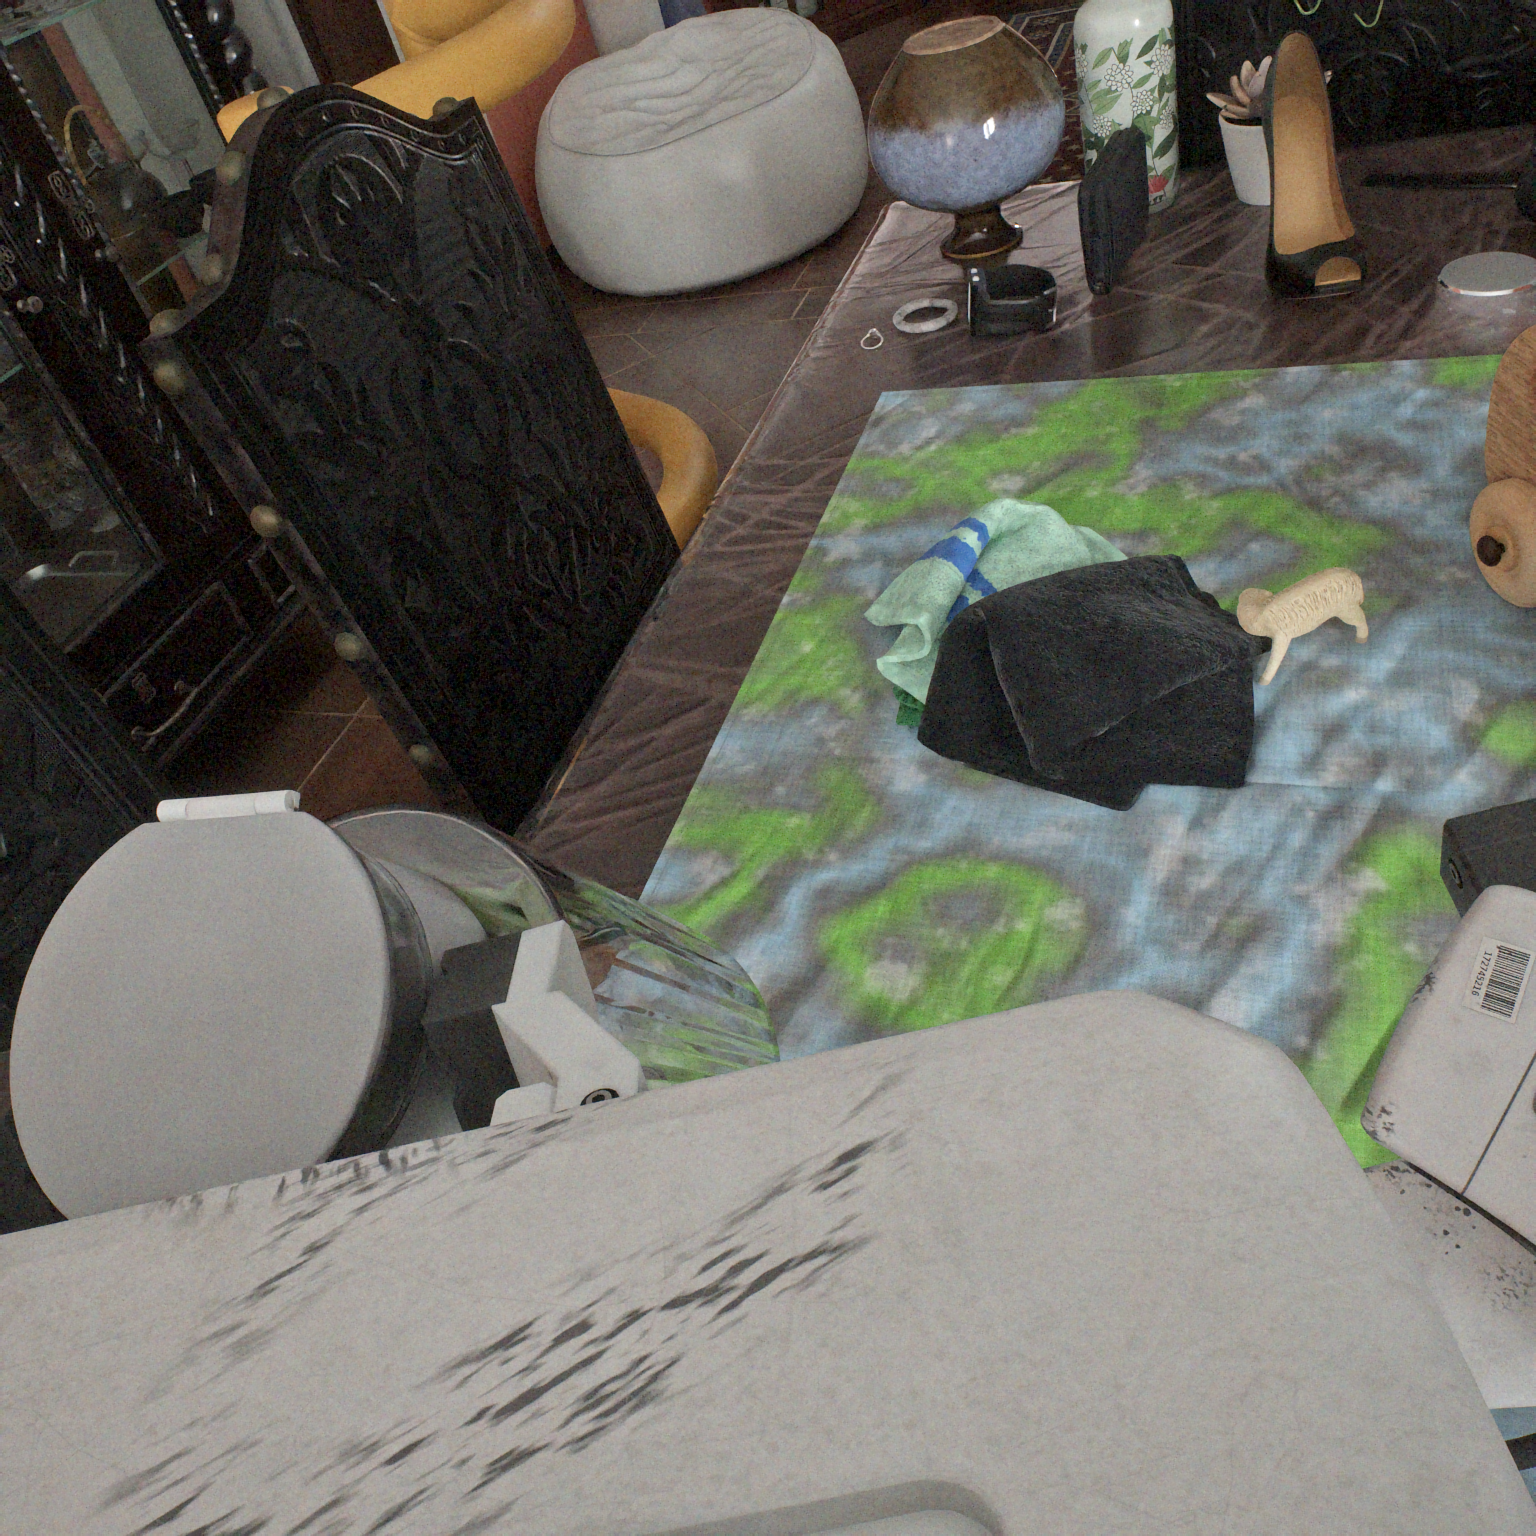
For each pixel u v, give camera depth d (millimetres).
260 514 874
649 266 3306
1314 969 571
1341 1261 73
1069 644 703
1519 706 655
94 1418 85
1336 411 896
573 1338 82
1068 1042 95
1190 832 647
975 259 1251
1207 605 744
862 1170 89
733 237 3244
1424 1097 270
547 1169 97
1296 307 1022
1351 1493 61
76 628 1815
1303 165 1053
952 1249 81
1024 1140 88
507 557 1086
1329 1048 541
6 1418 87
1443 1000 275
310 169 919
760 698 816
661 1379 77
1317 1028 549
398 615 962
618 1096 115
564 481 1174
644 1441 74
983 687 723
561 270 3798
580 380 1216
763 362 2965
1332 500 821
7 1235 107
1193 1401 67
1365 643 717
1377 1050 535
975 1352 74
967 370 1082
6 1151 142
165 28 3755
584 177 3273
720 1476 70
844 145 3320
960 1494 67
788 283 3284
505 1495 73
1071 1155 85
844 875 684
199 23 1966
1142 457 914
